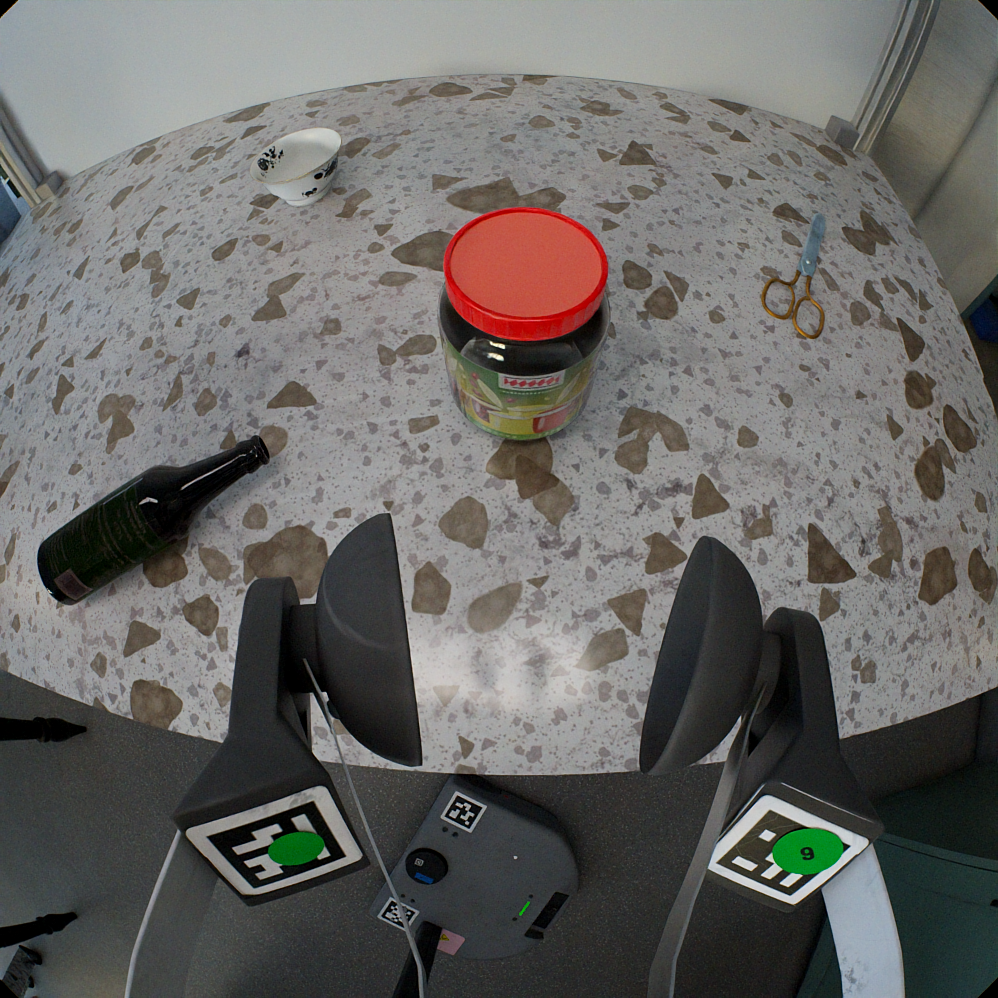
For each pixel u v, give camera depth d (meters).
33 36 0.209
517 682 0.327
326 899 0.863
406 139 0.492
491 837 0.782
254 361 0.403
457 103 0.517
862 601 0.335
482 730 0.318
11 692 0.969
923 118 0.814
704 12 0.397
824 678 0.062
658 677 0.098
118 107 0.461
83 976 0.630
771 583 0.342
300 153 0.450
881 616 0.331
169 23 0.349
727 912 0.831
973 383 0.397
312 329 0.410
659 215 0.448
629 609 0.340
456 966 0.811
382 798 0.945
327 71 0.515
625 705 0.321
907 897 0.499
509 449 0.375
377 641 0.062
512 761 0.311
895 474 0.366
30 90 0.320
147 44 0.369
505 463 0.371
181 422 0.388
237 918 0.828
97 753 0.941
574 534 0.356
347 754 0.312
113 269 0.455
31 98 0.338
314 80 0.527
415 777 0.960
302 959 0.800
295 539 0.357
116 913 0.780
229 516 0.362
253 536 0.358
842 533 0.352
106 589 0.345
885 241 0.456
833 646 0.326
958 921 0.319
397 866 0.773
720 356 0.398
